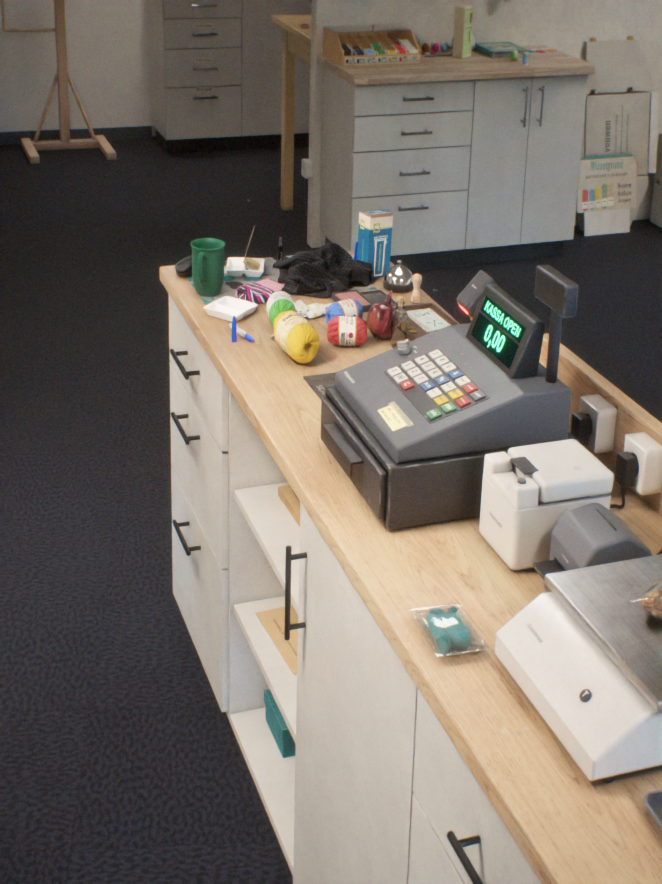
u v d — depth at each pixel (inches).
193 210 304.14
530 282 268.35
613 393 102.11
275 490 127.07
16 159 336.72
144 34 352.76
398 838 87.80
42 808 128.28
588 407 102.24
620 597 78.14
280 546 117.86
